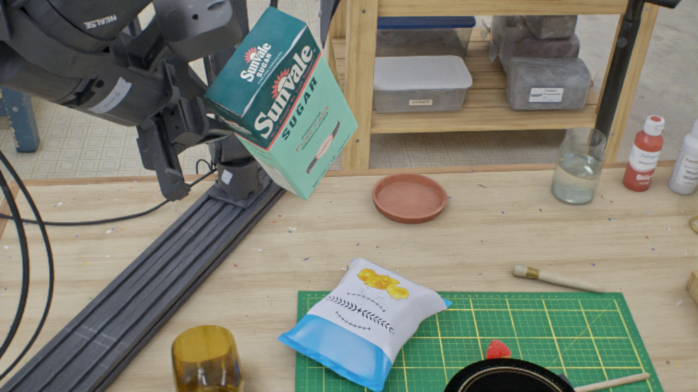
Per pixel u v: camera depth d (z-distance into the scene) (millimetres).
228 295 1077
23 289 601
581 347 1020
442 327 1040
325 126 698
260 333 1025
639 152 1256
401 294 1002
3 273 1096
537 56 2876
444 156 2882
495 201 1263
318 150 708
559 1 2427
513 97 2723
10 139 2877
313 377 967
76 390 905
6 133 2907
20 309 608
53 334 1011
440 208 1218
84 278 1094
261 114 609
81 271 1105
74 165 2763
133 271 1069
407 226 1207
